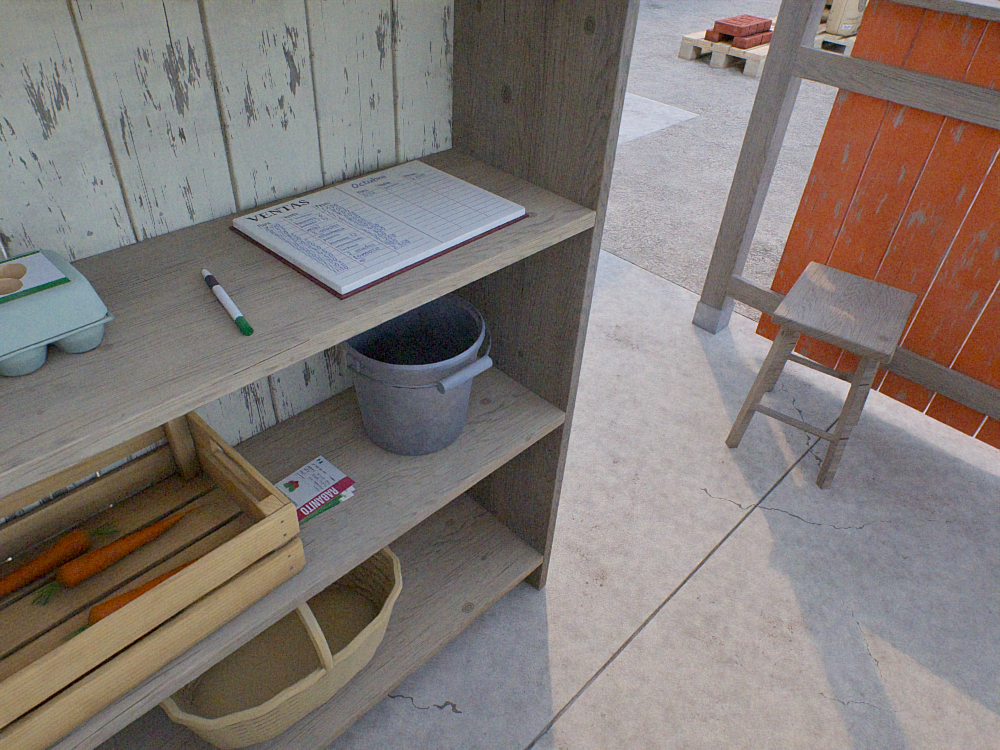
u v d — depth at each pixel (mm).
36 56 664
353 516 975
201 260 790
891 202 1764
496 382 1225
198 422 920
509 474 1374
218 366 644
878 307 1655
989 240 1649
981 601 1527
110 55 709
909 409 2036
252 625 838
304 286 760
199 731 1015
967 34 1519
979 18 1494
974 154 1598
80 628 791
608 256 2658
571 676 1339
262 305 726
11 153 686
